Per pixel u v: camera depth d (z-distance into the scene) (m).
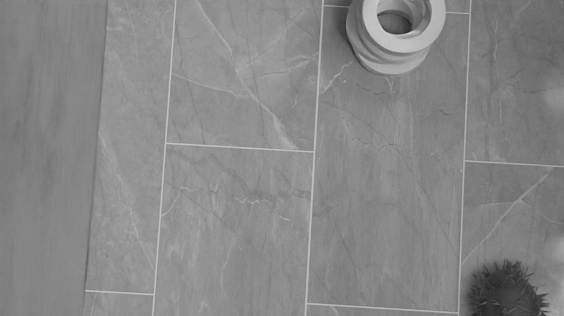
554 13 0.814
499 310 0.755
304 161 0.801
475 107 0.805
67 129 0.805
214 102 0.806
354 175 0.800
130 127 0.804
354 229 0.795
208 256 0.793
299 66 0.809
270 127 0.804
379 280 0.790
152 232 0.795
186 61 0.810
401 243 0.793
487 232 0.794
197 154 0.802
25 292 0.791
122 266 0.792
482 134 0.803
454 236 0.794
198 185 0.799
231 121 0.805
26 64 0.811
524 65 0.809
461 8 0.814
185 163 0.801
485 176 0.799
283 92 0.807
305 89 0.807
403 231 0.795
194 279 0.791
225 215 0.796
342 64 0.810
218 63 0.810
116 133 0.804
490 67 0.809
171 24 0.813
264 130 0.804
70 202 0.799
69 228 0.797
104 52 0.811
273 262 0.792
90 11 0.816
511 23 0.813
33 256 0.794
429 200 0.797
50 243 0.795
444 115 0.805
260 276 0.791
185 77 0.809
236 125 0.804
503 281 0.758
